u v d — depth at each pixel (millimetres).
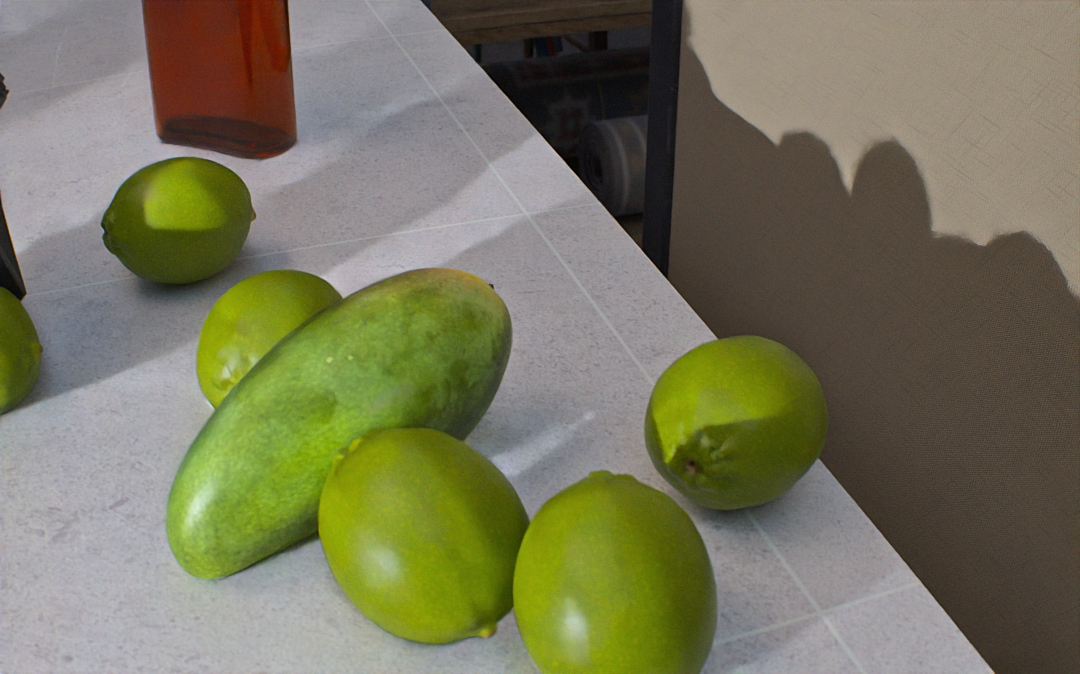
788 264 830
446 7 1854
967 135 621
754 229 867
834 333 789
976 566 677
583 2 1805
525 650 388
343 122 746
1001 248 612
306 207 649
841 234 760
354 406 402
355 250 609
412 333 418
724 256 919
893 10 659
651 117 981
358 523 367
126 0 987
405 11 934
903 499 742
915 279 692
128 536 429
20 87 818
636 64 2283
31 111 778
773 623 398
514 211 645
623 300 570
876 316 739
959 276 651
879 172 707
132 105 779
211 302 567
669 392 425
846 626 396
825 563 422
